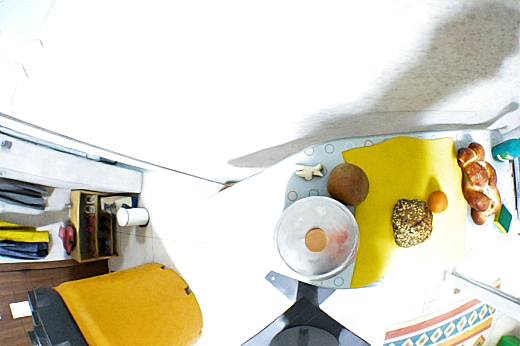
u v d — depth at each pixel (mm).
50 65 126
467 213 257
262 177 438
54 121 255
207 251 1360
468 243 240
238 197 447
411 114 328
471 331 453
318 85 265
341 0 117
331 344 366
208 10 134
